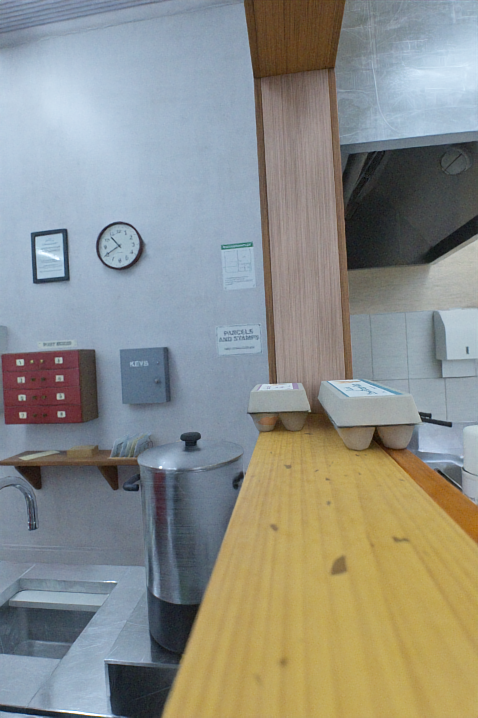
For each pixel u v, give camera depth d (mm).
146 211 2483
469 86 825
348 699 137
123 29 2502
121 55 2504
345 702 136
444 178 1690
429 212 1987
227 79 2408
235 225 2405
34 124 2590
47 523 2587
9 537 2627
